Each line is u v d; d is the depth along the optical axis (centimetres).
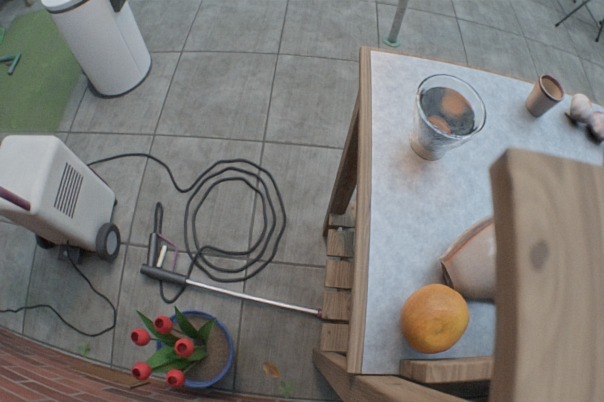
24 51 162.7
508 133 47.6
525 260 10.7
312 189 136.7
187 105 148.2
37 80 154.1
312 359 112.6
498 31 173.1
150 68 154.3
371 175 44.6
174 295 121.7
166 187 135.4
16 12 178.4
